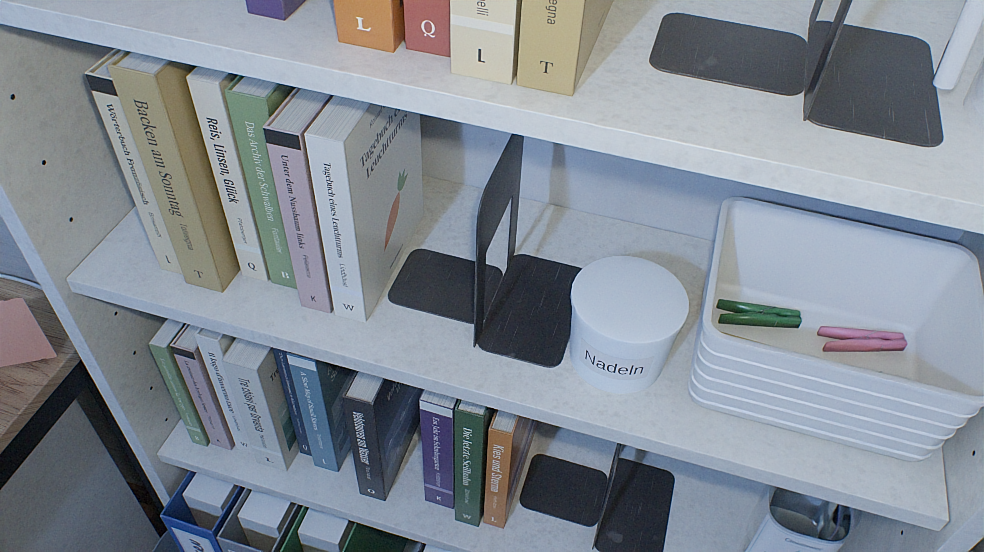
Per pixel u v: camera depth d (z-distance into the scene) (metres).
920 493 0.603
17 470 1.230
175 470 0.988
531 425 0.906
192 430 0.923
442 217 0.795
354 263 0.642
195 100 0.590
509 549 0.872
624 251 0.772
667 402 0.651
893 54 0.499
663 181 0.756
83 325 0.757
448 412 0.761
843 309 0.719
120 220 0.772
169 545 1.510
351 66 0.466
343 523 0.973
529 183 0.806
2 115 0.609
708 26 0.514
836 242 0.676
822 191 0.424
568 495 0.918
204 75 0.579
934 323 0.670
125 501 1.539
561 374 0.666
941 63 0.497
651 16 0.523
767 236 0.692
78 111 0.684
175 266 0.719
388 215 0.687
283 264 0.699
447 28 0.463
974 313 0.604
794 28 0.520
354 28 0.473
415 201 0.756
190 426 0.917
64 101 0.666
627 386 0.647
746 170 0.429
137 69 0.559
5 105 0.609
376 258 0.682
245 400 0.832
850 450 0.627
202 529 0.948
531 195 0.817
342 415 0.892
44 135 0.654
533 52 0.441
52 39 0.638
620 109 0.448
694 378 0.630
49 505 1.324
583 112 0.444
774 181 0.428
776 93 0.465
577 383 0.660
